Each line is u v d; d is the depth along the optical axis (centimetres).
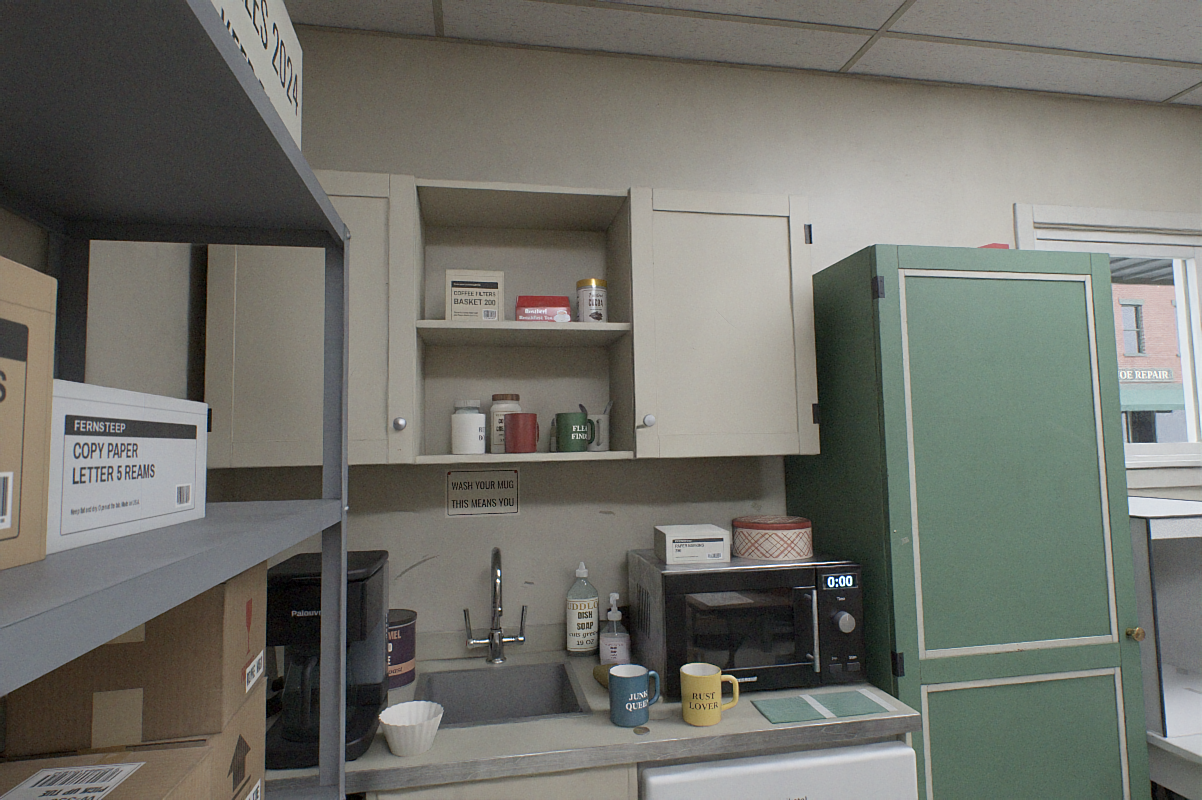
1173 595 199.0
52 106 66.2
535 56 192.7
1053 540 153.9
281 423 143.3
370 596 122.5
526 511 182.2
